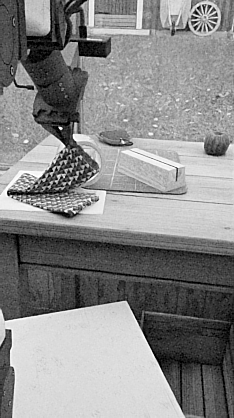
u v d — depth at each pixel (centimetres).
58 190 71.9
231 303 136.4
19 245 71.1
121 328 53.6
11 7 25.7
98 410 42.1
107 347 50.4
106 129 401.5
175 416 41.7
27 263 72.9
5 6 24.4
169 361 133.9
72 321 54.6
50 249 70.3
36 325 53.7
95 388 44.6
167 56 719.2
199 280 68.1
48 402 42.8
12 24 26.1
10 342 33.0
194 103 484.5
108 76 590.9
